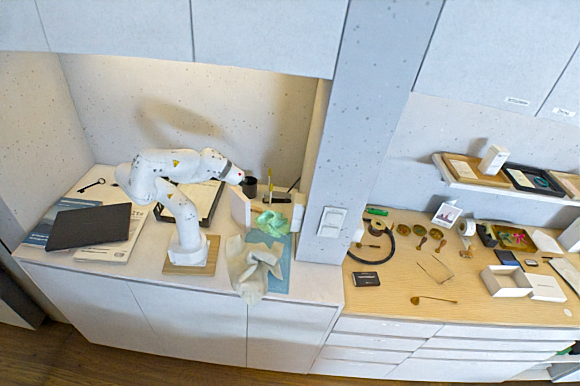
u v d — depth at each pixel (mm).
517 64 617
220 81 1168
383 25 594
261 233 1255
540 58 601
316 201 949
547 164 1310
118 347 1589
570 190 1228
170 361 1644
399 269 1248
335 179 883
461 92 676
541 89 648
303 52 645
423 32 596
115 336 1466
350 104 721
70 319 1377
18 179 1016
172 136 1360
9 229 1077
